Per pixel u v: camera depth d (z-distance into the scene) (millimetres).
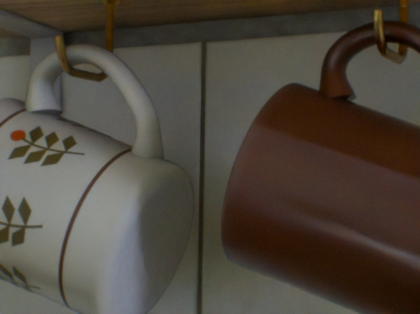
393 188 358
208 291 503
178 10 497
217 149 509
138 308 441
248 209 378
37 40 554
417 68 471
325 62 401
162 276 453
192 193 454
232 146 505
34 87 455
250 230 381
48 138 432
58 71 458
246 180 377
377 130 376
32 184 419
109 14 473
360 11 492
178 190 438
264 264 389
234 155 504
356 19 492
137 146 431
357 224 360
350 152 368
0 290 554
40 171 421
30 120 443
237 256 395
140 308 443
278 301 488
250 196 376
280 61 499
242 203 378
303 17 504
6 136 434
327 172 367
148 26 539
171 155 519
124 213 405
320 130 376
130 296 429
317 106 386
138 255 423
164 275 454
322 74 401
